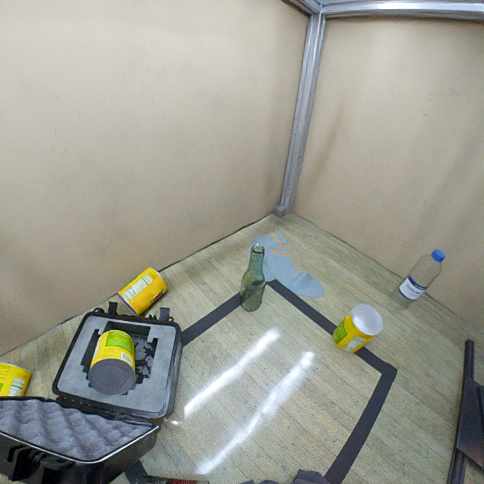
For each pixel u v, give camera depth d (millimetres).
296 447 252
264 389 335
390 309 487
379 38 338
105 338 296
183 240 558
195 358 374
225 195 585
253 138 544
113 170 329
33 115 189
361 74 420
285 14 355
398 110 404
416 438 238
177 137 388
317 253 656
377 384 333
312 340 421
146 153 359
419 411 277
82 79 210
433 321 449
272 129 571
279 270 583
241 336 422
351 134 529
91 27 174
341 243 708
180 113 362
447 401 280
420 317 462
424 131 378
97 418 197
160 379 279
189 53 296
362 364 371
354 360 380
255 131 533
